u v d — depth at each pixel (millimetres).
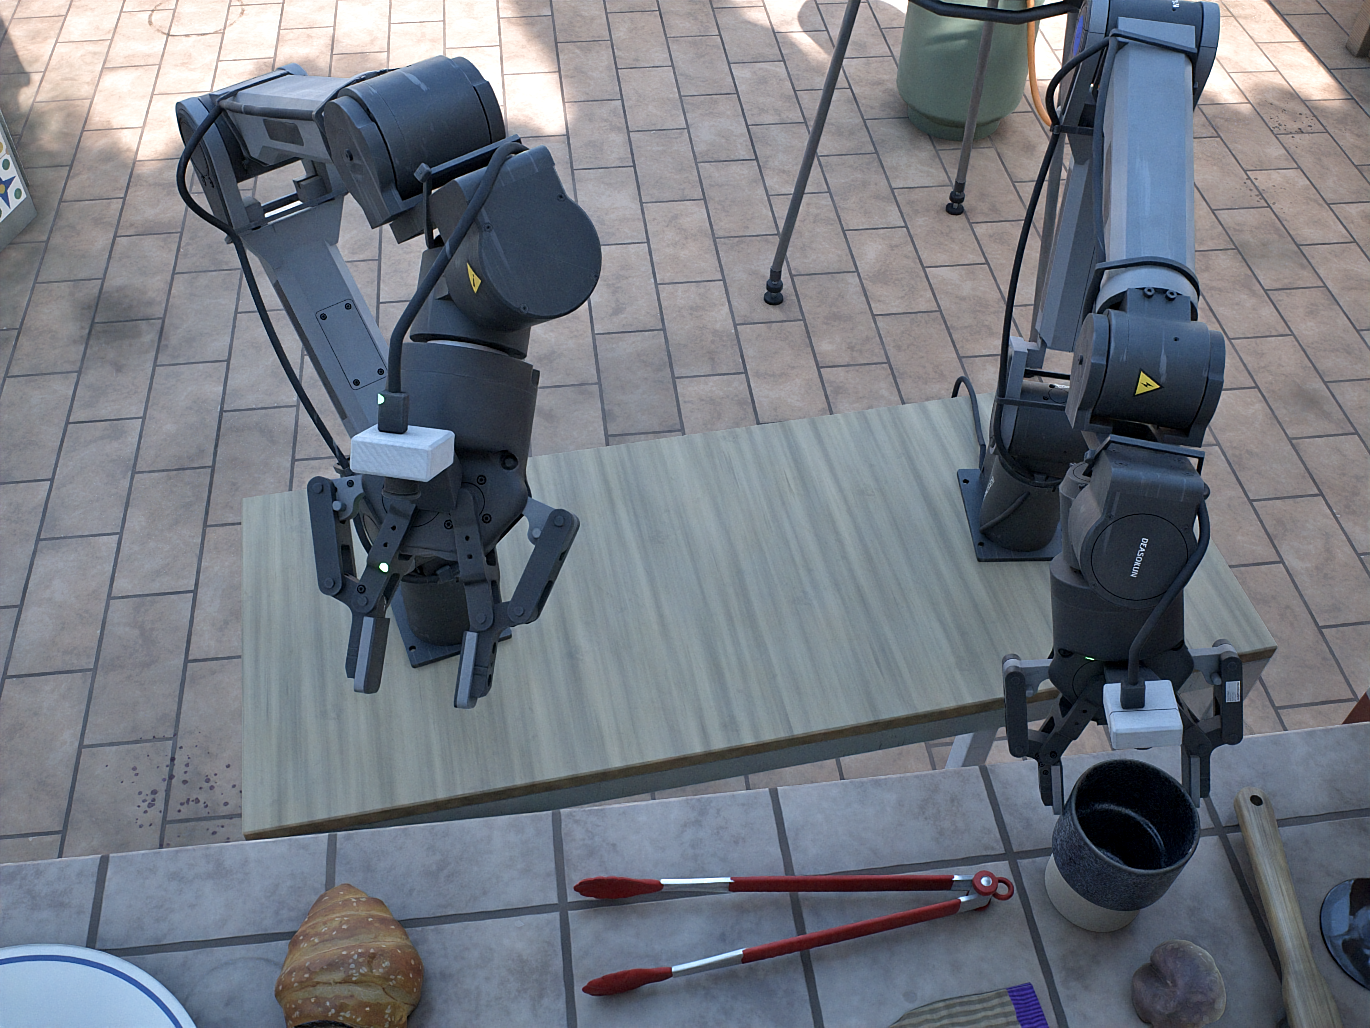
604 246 2747
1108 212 765
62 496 2258
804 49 3297
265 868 856
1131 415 708
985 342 2573
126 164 2914
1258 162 3014
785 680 992
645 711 972
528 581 633
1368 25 3281
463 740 952
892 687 990
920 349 2555
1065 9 2045
